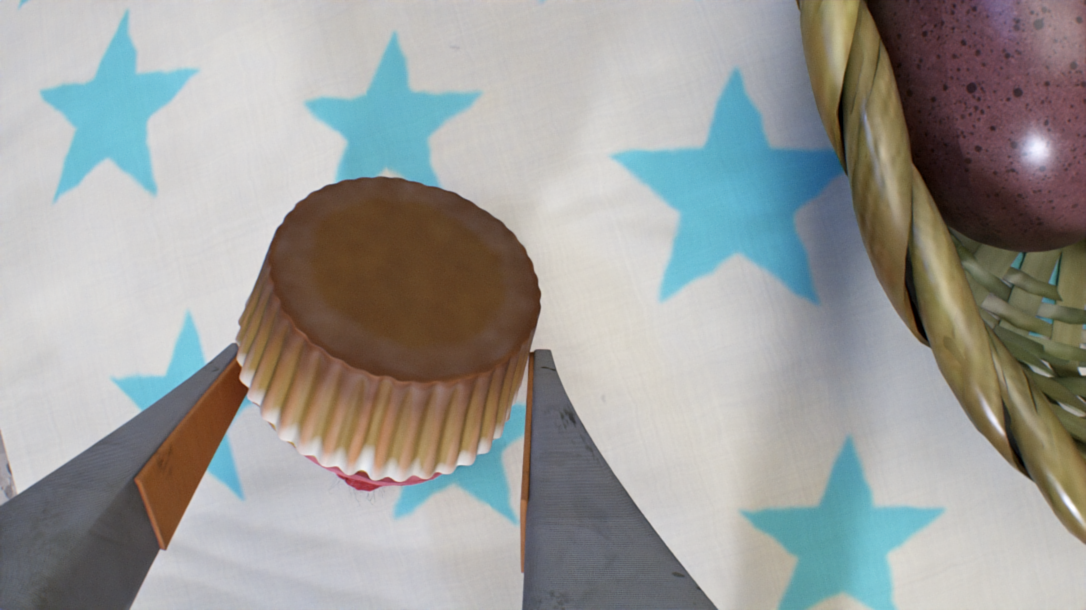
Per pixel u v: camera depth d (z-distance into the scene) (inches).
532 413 5.25
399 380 4.90
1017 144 4.16
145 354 8.20
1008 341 6.80
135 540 4.30
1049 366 6.92
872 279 7.20
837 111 3.92
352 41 8.00
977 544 6.95
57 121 8.51
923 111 4.56
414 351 5.10
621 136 7.58
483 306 5.59
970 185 4.56
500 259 6.01
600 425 7.50
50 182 8.48
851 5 3.79
